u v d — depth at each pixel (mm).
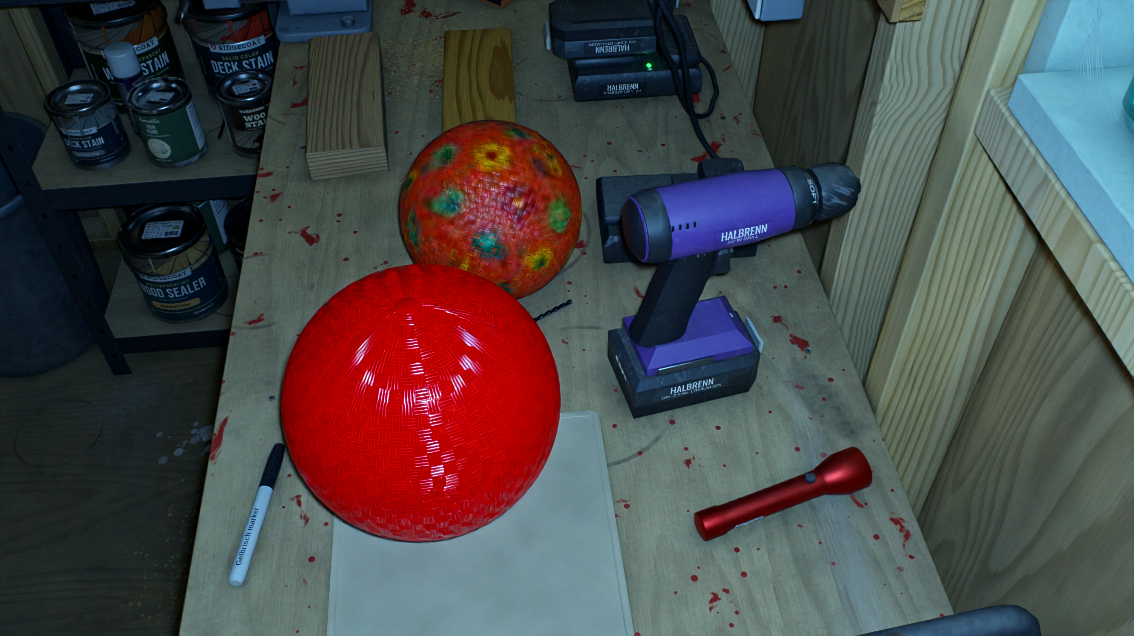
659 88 1262
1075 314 750
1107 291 559
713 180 803
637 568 816
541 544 829
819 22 1255
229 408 934
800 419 920
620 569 813
